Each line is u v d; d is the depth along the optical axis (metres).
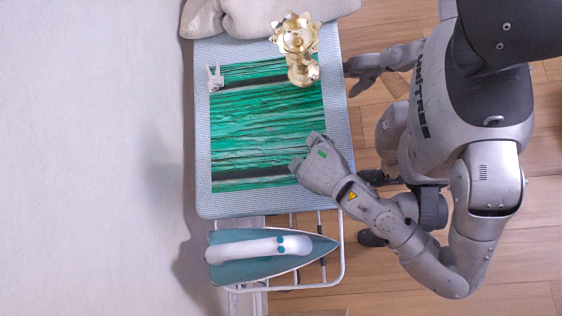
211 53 0.944
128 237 0.646
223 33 0.953
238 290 0.810
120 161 0.648
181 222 0.868
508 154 0.520
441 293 0.645
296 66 0.881
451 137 0.550
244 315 1.296
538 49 0.387
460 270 0.615
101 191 0.586
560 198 1.537
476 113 0.529
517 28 0.374
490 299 1.482
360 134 1.720
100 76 0.618
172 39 0.936
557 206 1.531
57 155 0.502
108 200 0.602
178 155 0.893
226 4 0.876
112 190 0.615
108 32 0.656
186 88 0.993
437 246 0.634
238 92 0.904
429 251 0.626
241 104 0.895
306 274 1.601
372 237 1.568
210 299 0.995
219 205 0.843
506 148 0.521
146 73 0.779
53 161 0.493
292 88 0.887
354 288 1.560
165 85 0.864
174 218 0.833
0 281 0.400
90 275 0.540
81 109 0.561
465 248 0.578
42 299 0.451
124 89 0.687
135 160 0.697
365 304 1.540
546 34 0.373
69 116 0.533
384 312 1.522
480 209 0.541
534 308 1.454
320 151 0.694
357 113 1.747
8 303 0.406
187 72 1.013
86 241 0.539
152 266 0.715
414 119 0.640
